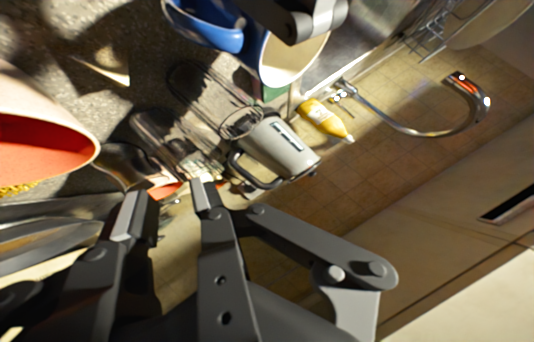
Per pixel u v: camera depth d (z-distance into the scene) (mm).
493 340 228
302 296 536
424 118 543
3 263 258
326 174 555
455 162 528
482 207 334
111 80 132
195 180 91
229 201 573
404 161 539
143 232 68
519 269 232
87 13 98
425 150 537
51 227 219
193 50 155
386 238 417
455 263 271
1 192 151
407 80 555
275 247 71
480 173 426
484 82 537
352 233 527
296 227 61
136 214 69
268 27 65
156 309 54
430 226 369
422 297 256
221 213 67
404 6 347
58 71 113
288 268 544
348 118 562
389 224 459
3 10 82
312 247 54
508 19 325
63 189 218
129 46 124
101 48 115
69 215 274
